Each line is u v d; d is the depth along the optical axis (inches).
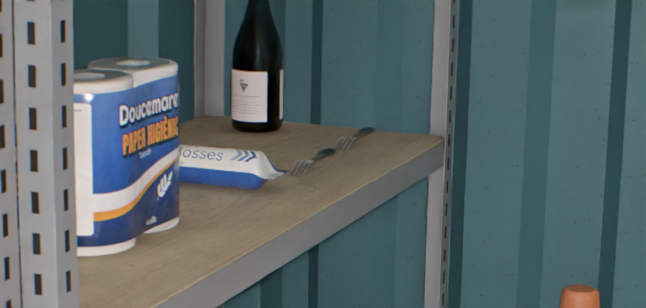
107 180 67.93
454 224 111.44
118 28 94.46
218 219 75.88
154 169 71.40
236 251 70.36
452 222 111.69
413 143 95.58
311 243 77.57
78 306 55.89
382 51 108.80
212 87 102.29
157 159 71.52
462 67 107.84
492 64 106.27
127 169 68.70
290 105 113.27
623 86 104.16
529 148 107.42
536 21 104.83
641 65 103.10
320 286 114.95
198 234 73.02
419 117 110.46
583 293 99.06
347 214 81.99
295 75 112.50
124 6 94.78
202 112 102.65
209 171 81.81
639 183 105.38
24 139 53.04
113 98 67.07
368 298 114.01
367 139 96.33
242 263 69.78
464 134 108.62
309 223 76.97
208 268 67.55
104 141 67.34
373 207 85.79
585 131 107.01
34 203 53.60
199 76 101.49
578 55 105.68
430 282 101.30
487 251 110.14
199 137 95.42
